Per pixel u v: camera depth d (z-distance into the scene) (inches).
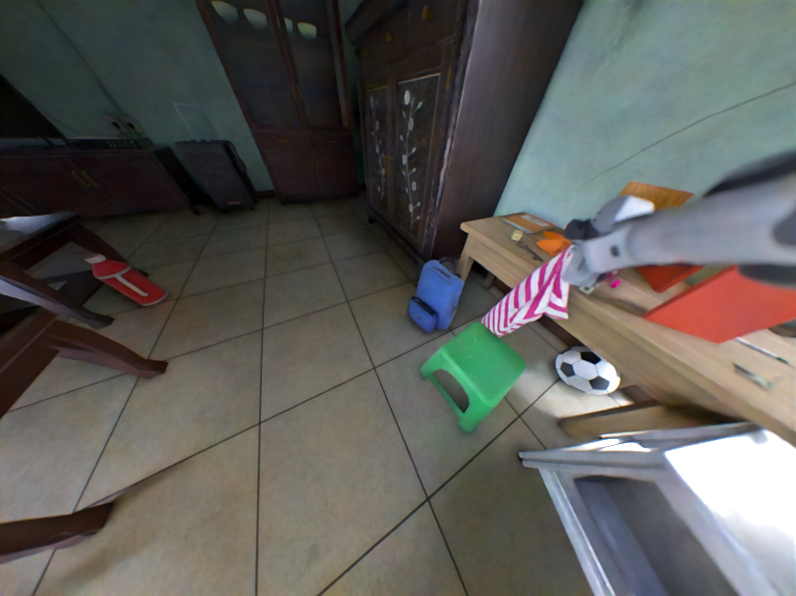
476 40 20.82
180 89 61.51
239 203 77.90
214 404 27.54
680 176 21.51
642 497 16.64
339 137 80.69
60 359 30.45
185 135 68.62
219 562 17.78
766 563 8.49
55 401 26.16
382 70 37.59
